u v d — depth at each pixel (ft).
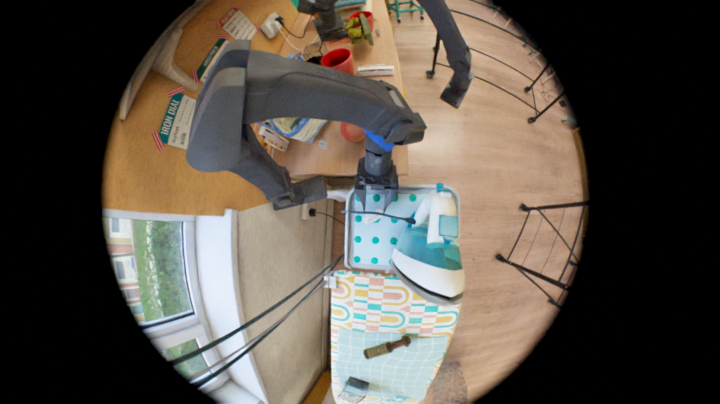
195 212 1.170
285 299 0.805
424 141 4.101
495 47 3.331
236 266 1.479
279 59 0.377
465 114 3.781
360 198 1.248
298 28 2.180
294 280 2.822
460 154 3.770
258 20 1.334
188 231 1.616
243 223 1.784
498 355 2.267
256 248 1.978
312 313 3.444
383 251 1.379
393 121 0.702
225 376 1.336
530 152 2.978
